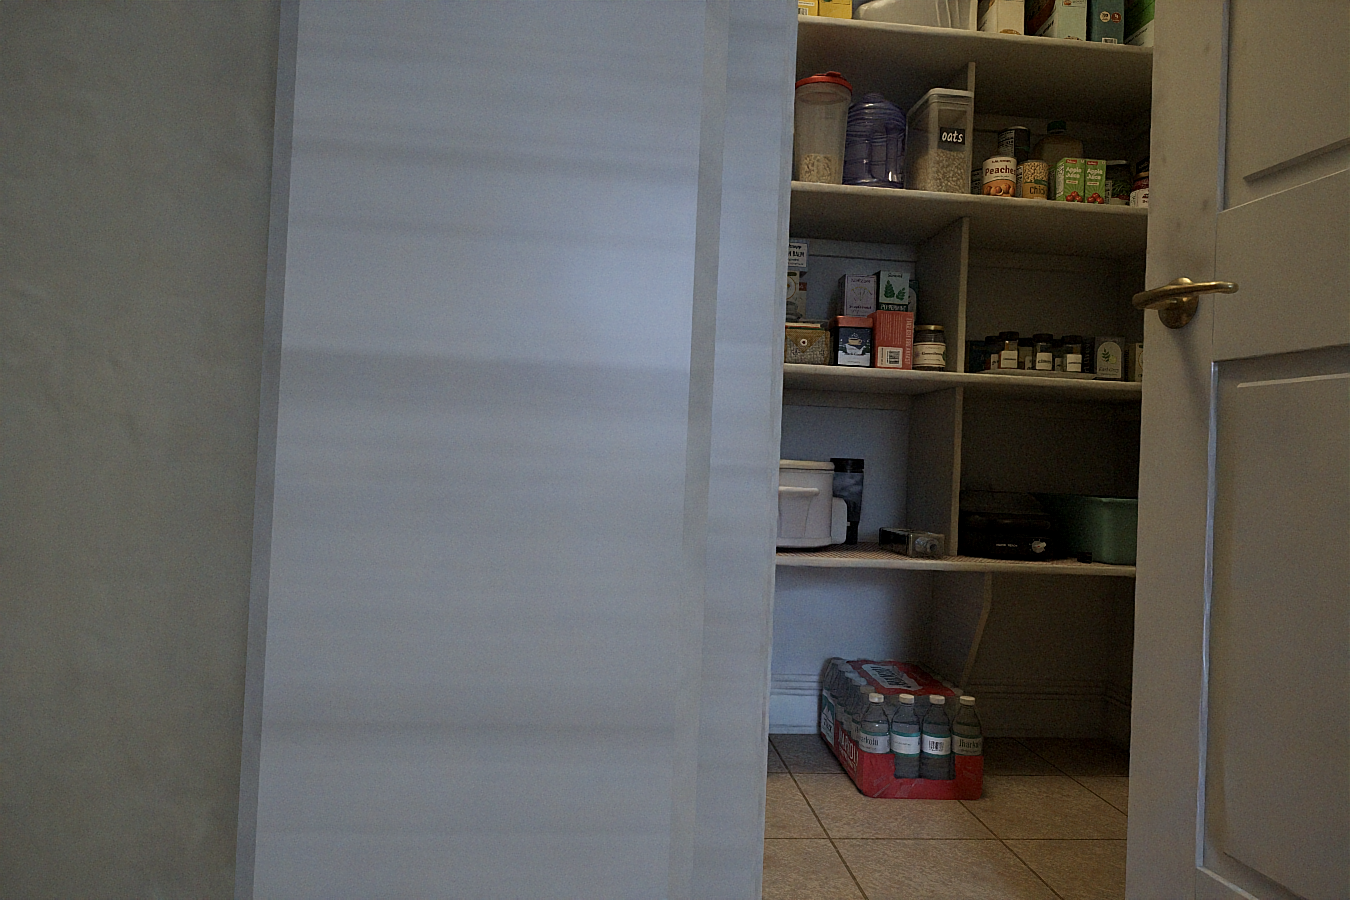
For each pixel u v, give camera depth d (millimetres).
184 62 130
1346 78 865
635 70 120
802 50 1953
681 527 120
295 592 115
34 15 128
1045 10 2025
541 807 117
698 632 123
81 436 128
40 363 127
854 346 1849
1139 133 2236
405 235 117
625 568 119
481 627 117
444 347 117
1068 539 2050
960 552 2046
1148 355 1114
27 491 127
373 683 115
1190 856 1009
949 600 2127
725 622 136
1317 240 885
